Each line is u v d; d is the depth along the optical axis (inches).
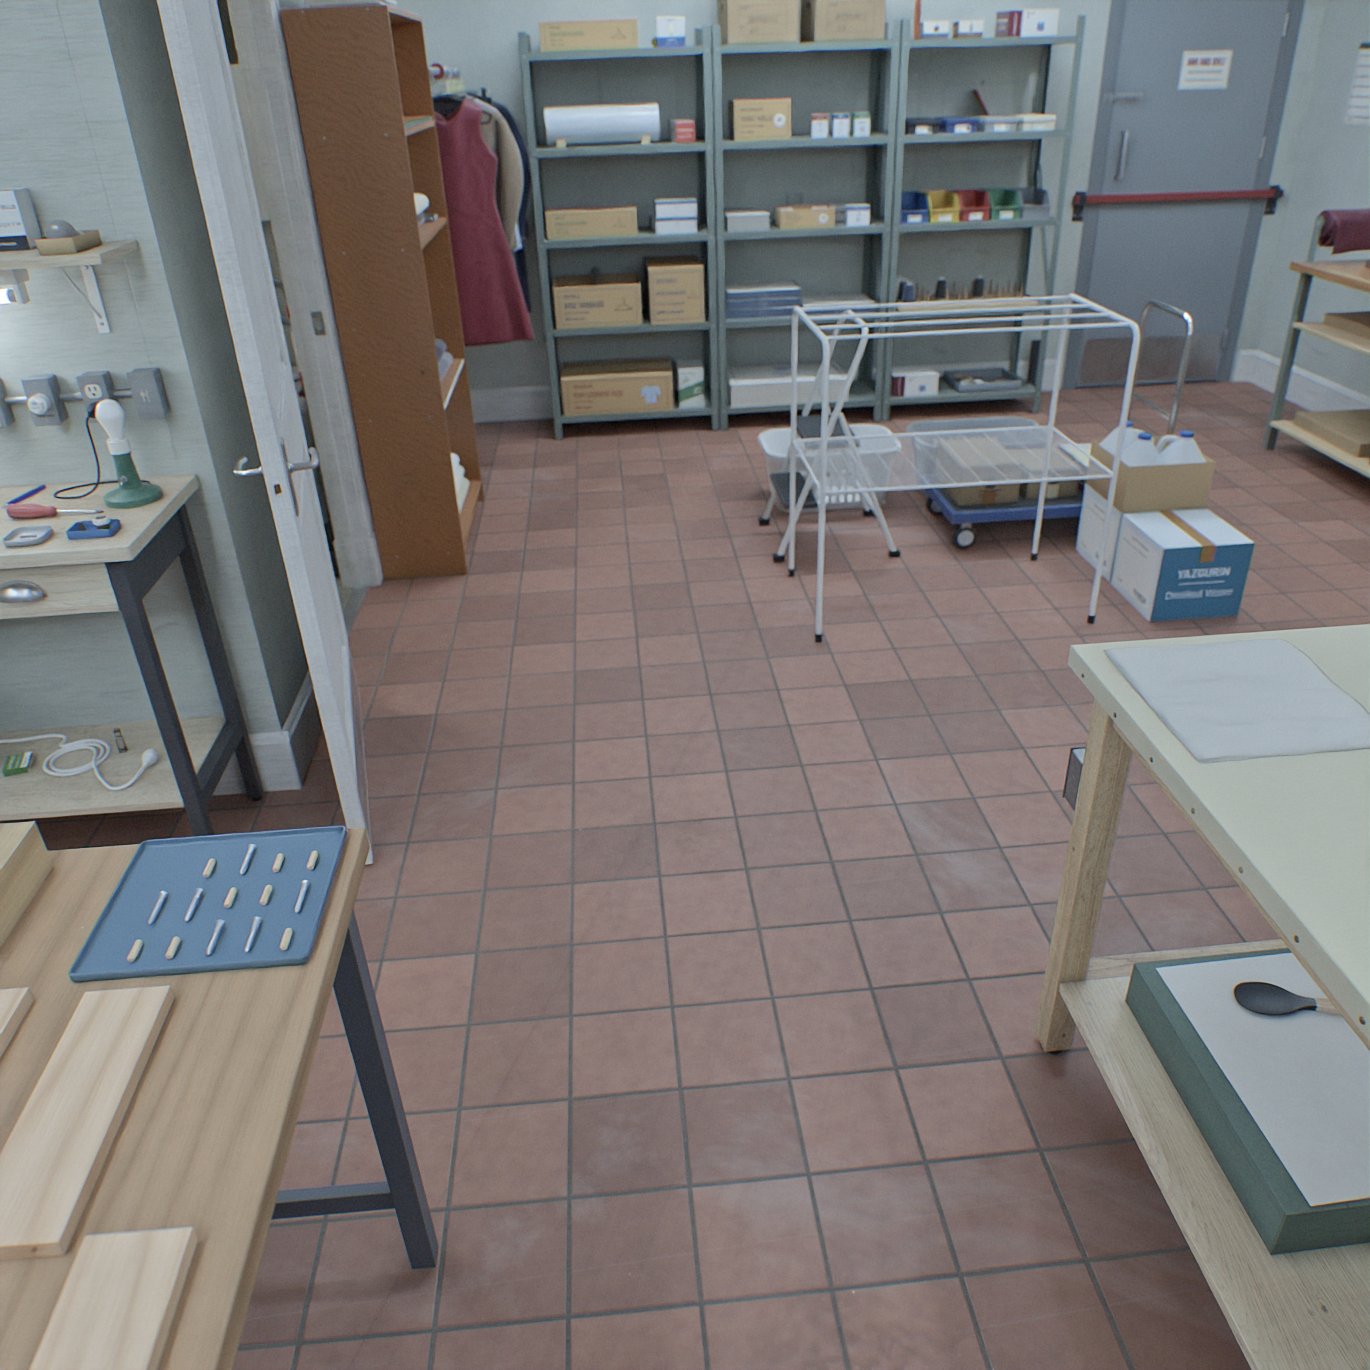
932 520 178.58
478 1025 87.24
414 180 166.92
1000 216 210.96
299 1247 70.86
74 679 109.04
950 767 116.69
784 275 228.00
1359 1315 56.94
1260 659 66.52
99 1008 43.89
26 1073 41.93
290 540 88.09
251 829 111.04
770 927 96.14
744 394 222.60
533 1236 71.14
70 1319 32.66
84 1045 42.20
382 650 144.57
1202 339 242.54
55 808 97.55
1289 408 228.07
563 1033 86.24
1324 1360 55.02
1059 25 209.12
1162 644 68.59
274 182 134.25
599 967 92.47
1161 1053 71.81
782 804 111.89
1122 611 147.65
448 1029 86.94
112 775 101.97
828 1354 63.93
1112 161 222.37
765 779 115.87
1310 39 213.93
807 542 172.09
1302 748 57.96
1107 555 155.78
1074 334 239.36
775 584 158.72
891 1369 63.04
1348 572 156.35
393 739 125.17
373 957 94.31
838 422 166.42
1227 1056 67.60
